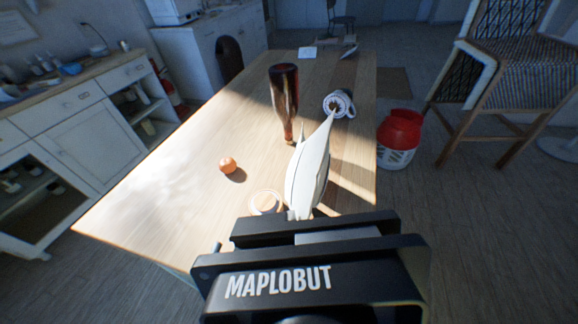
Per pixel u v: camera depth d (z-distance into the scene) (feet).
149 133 6.365
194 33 6.396
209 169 2.002
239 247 0.367
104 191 4.890
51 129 3.841
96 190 4.731
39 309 3.587
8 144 3.376
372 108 2.499
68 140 4.120
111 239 1.557
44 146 3.786
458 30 12.207
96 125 4.539
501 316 2.962
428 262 0.274
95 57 5.007
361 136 2.144
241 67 7.495
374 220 0.319
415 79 8.335
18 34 4.176
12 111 3.332
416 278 0.287
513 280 3.253
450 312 3.046
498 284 3.234
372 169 1.810
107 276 3.882
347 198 1.622
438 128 6.040
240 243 0.368
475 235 3.793
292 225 0.344
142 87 6.180
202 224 1.576
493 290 3.186
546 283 3.187
